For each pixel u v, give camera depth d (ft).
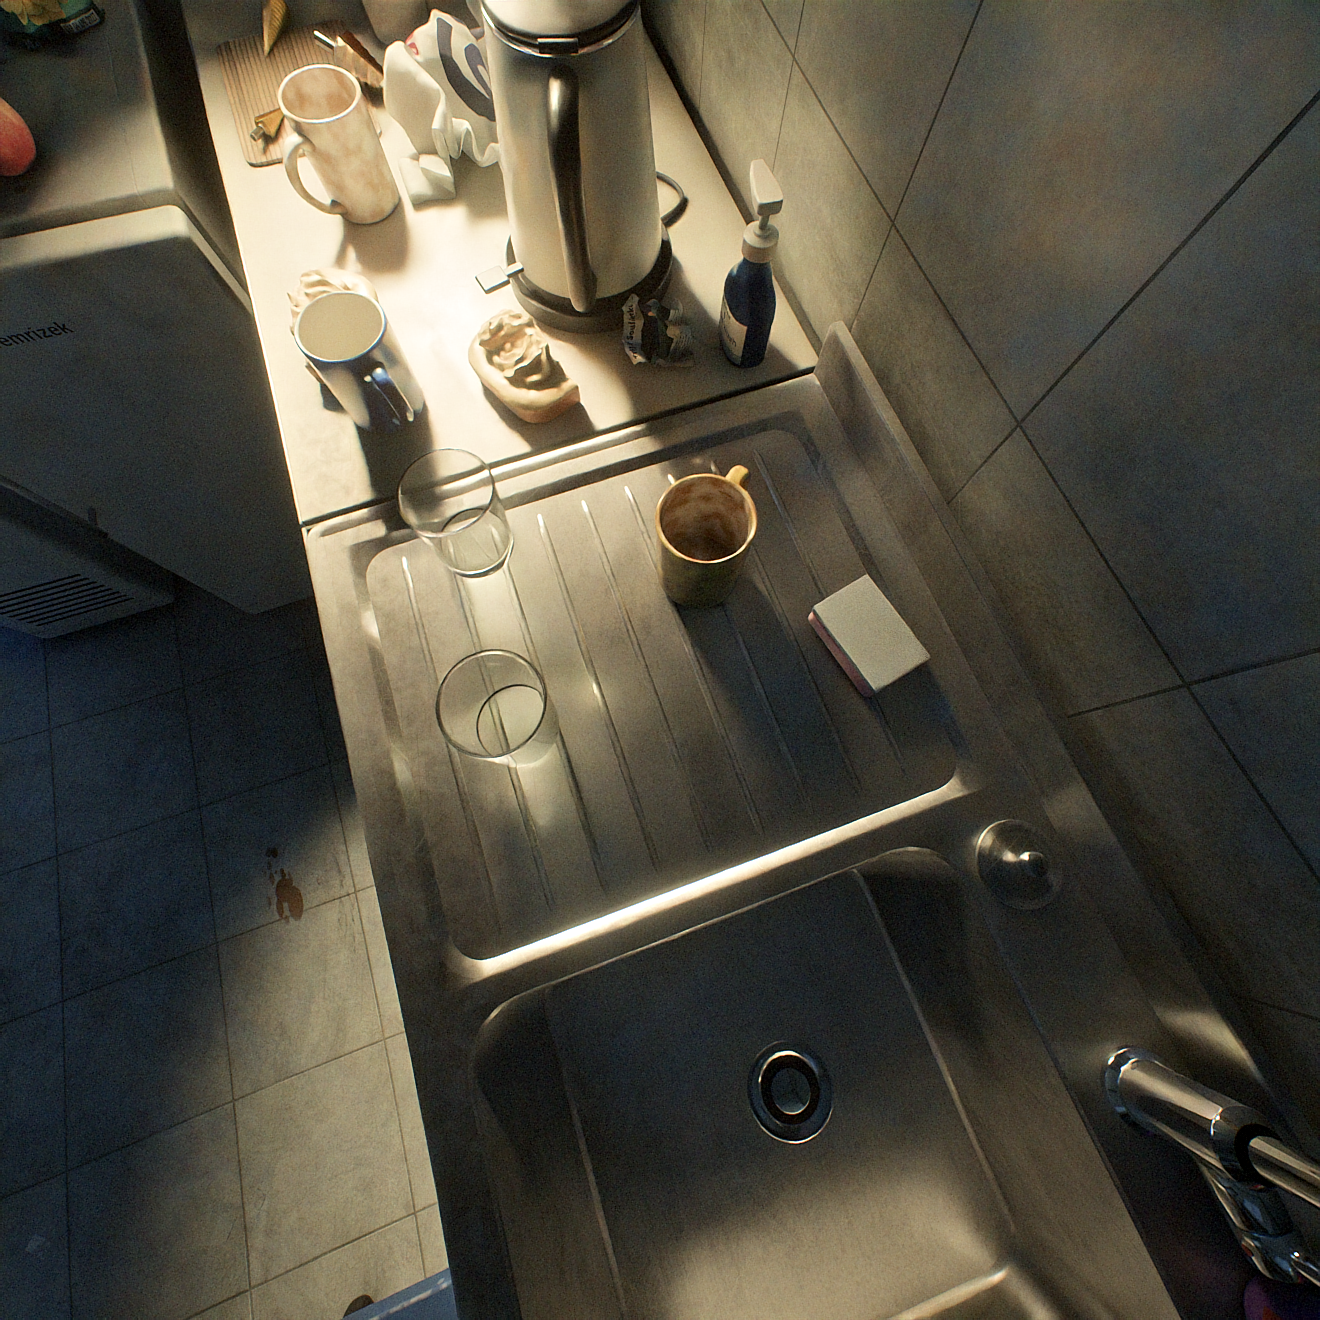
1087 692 1.379
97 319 2.358
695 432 1.885
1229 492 0.971
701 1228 1.874
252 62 2.368
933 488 1.596
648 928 1.476
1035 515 1.355
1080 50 0.983
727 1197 1.895
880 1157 1.923
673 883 1.525
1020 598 1.486
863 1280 1.839
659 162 2.237
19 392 2.520
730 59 1.963
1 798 4.338
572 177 1.407
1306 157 0.777
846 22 1.437
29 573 3.932
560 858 1.544
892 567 1.748
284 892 4.135
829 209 1.709
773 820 1.568
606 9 1.363
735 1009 2.044
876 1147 1.930
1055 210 1.093
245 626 4.699
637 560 1.782
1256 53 0.790
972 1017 1.701
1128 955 1.433
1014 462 1.363
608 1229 1.875
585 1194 1.842
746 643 1.706
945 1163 1.918
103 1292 3.547
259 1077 3.827
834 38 1.489
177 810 4.301
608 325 1.979
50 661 4.628
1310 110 0.760
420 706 1.661
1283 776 1.039
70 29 2.423
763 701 1.651
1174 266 0.946
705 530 1.738
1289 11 0.745
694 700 1.660
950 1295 1.826
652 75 2.368
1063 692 1.451
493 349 1.837
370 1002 3.940
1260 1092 1.221
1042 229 1.126
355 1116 3.761
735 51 1.921
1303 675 0.960
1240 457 0.942
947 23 1.189
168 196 2.248
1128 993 1.429
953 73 1.207
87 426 2.742
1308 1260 1.096
